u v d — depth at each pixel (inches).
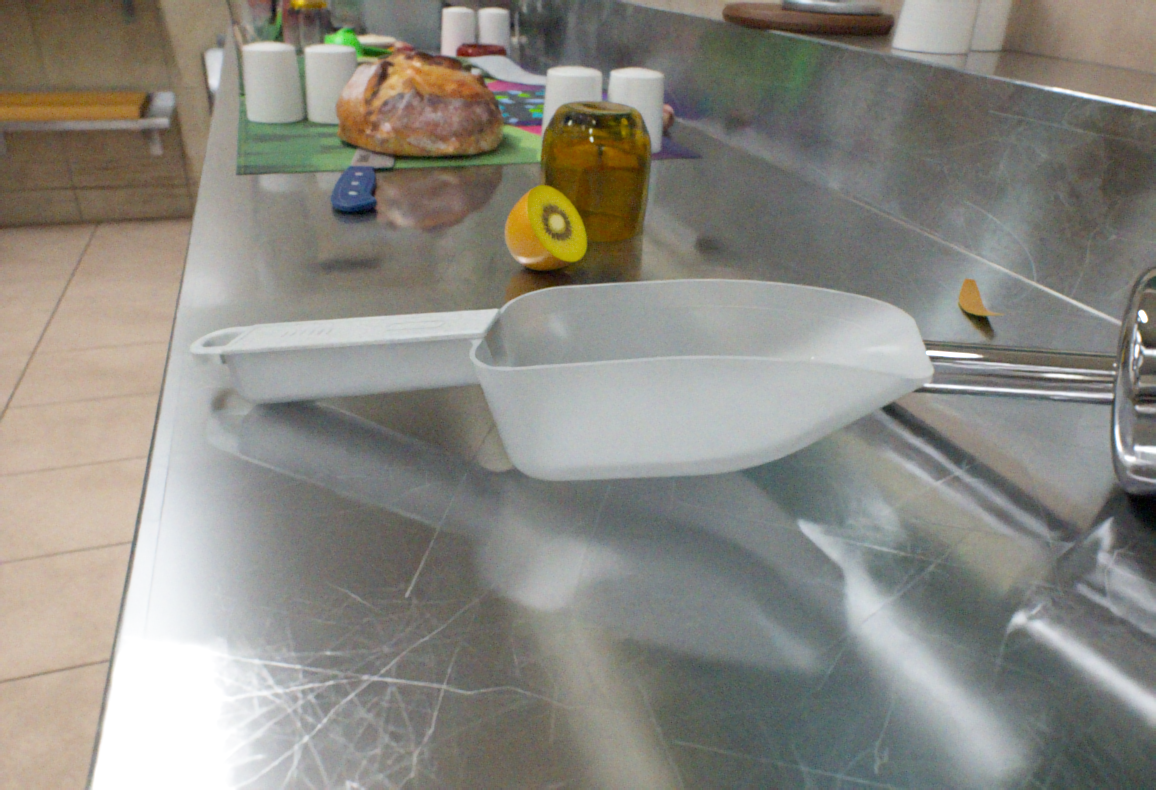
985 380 13.78
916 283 20.91
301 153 29.84
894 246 23.51
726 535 11.58
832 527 11.84
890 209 26.03
